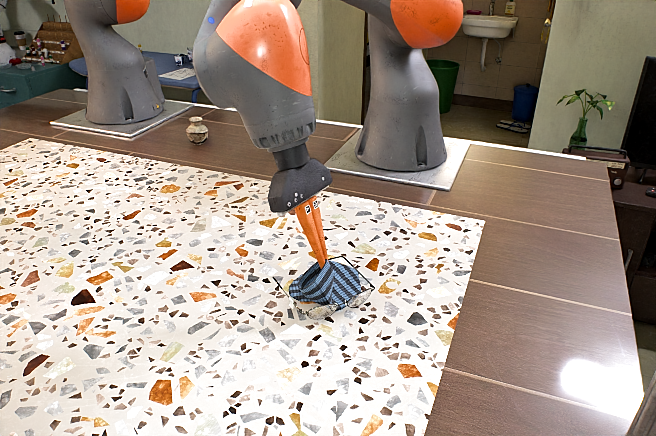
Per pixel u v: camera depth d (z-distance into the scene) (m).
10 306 0.833
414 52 1.263
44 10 3.175
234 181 1.245
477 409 0.661
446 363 0.732
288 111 0.701
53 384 0.691
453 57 4.565
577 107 2.207
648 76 1.891
